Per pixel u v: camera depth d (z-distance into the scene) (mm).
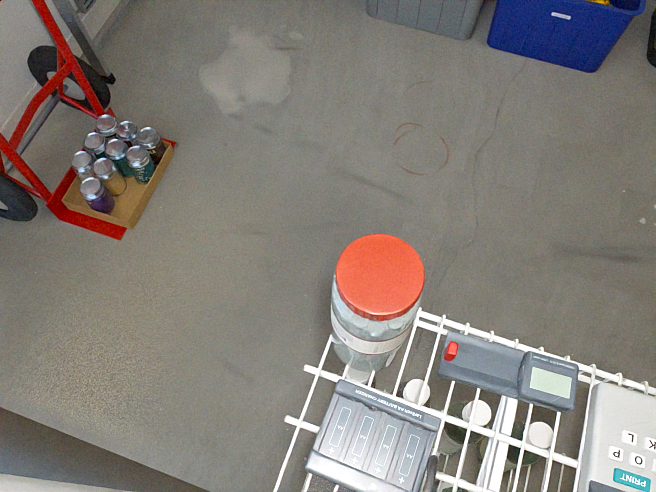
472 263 1590
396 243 433
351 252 430
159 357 1478
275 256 1600
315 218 1652
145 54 1924
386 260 427
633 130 1784
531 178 1709
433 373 1458
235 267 1586
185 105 1830
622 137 1773
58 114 1816
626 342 1492
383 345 470
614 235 1626
